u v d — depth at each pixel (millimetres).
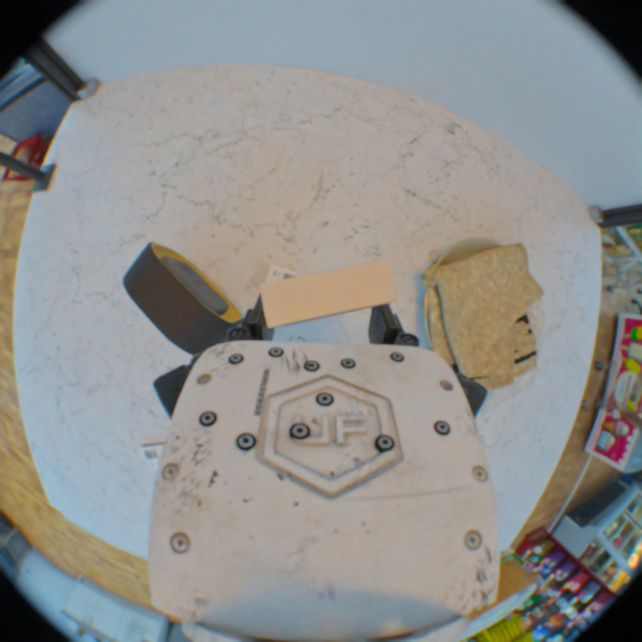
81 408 356
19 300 314
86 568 1227
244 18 208
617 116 130
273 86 342
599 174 305
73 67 178
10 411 1038
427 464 62
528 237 421
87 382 355
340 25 225
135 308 357
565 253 438
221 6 171
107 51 188
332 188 373
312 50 291
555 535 1783
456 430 71
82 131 297
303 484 57
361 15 197
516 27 114
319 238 379
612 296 1548
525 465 482
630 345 1327
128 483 379
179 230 354
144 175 335
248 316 155
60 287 332
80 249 332
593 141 234
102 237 336
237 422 71
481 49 194
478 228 406
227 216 361
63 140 289
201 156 345
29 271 314
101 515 377
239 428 70
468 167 393
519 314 364
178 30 205
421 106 372
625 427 1182
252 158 355
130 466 377
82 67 195
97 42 148
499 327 352
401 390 84
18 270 307
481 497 53
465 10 129
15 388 1042
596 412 1661
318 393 83
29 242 307
